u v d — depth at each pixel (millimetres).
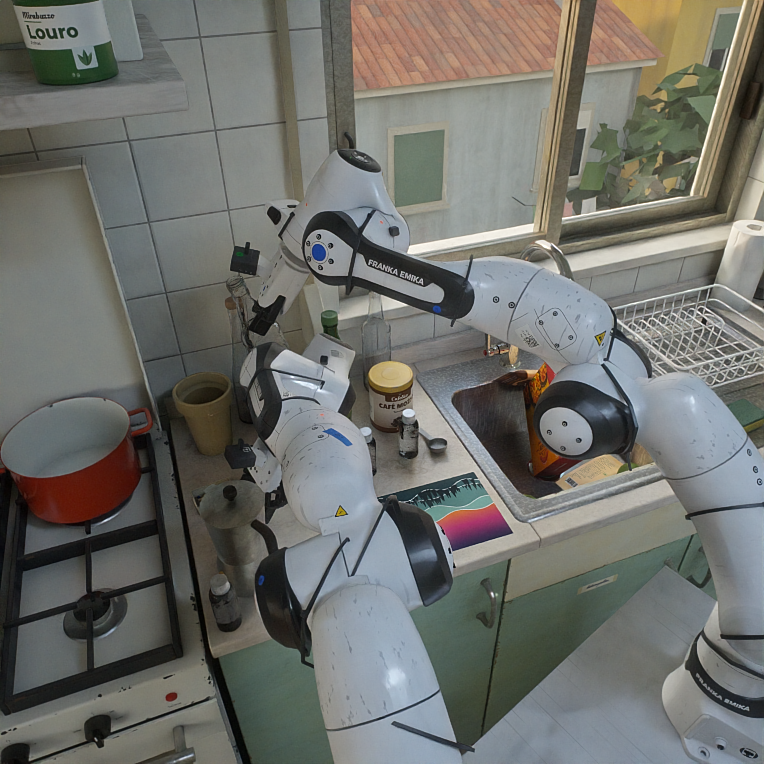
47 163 1034
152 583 1081
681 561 1486
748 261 1696
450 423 1428
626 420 783
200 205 1238
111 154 1134
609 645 1116
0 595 1113
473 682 1448
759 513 764
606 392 793
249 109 1173
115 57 669
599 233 1757
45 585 1127
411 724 549
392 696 554
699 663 941
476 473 1309
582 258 1688
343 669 566
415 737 546
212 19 1074
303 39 1140
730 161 1782
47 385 1255
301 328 1474
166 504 1273
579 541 1268
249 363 994
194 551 1165
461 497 1257
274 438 833
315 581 661
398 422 1394
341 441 749
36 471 1276
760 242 1662
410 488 1279
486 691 1498
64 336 1214
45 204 1080
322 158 1271
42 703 959
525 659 1476
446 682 1402
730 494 767
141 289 1290
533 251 1380
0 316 1153
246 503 1003
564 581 1337
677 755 973
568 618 1437
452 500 1251
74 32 616
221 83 1133
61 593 1114
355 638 573
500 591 1268
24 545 1191
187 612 1080
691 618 1155
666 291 1801
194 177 1205
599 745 986
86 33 623
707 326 1695
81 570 1151
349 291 893
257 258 1064
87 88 630
